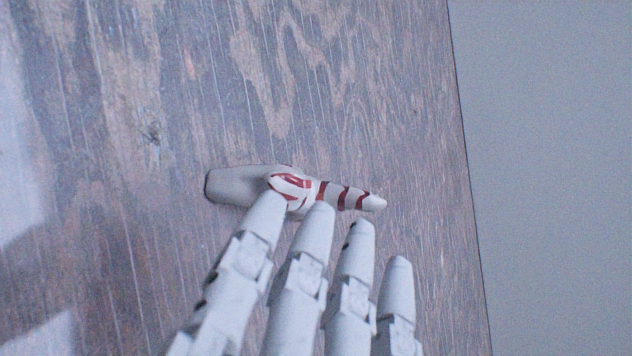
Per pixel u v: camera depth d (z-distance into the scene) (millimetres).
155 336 195
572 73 461
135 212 192
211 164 228
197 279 216
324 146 310
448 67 528
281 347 94
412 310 138
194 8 227
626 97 433
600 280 475
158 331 197
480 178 549
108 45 189
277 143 271
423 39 472
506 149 521
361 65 361
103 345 177
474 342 525
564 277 500
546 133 488
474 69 532
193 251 215
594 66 447
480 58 525
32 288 158
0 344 149
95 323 175
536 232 513
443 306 459
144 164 198
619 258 459
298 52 295
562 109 473
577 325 499
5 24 158
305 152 292
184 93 218
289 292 111
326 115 315
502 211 537
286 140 278
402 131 413
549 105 482
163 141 207
